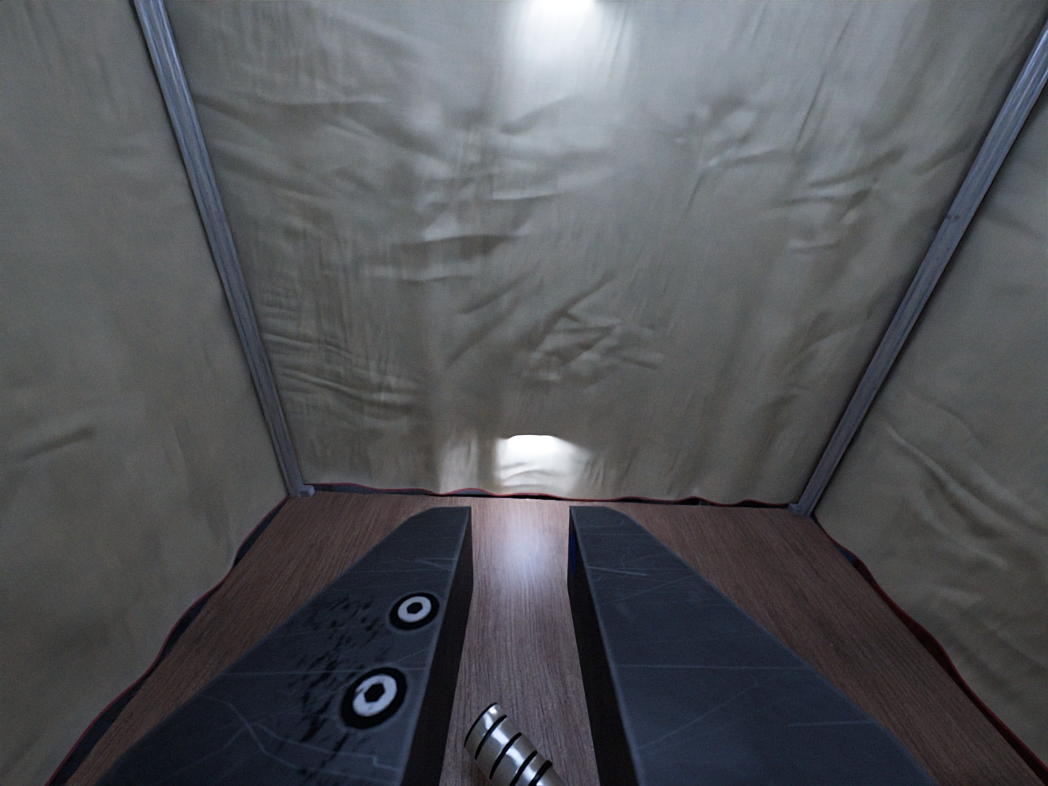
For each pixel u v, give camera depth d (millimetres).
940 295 578
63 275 372
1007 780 435
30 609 367
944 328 563
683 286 606
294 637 61
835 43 467
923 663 545
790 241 576
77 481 398
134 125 441
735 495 799
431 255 572
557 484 785
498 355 647
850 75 483
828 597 630
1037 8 453
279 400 694
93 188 401
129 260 443
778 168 526
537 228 560
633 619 65
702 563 675
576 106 493
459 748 432
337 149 509
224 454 604
